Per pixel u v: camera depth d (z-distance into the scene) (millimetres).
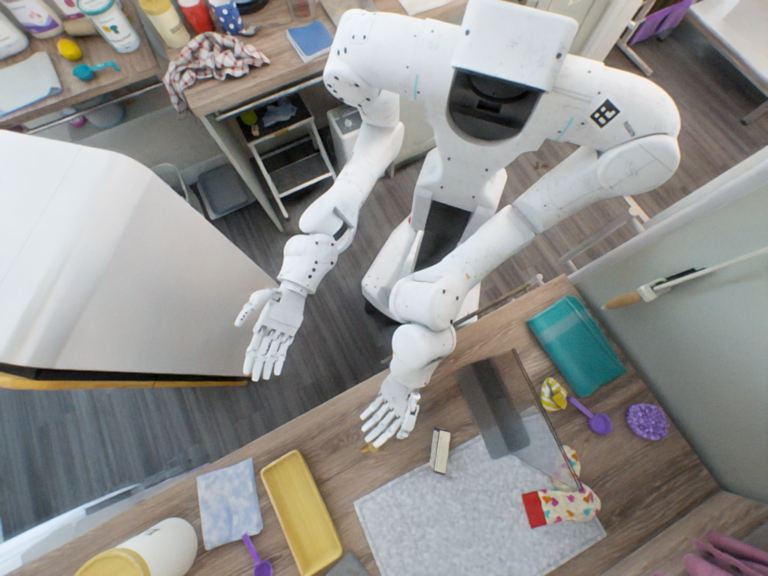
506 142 508
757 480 643
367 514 696
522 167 2024
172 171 1805
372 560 676
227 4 1020
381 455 733
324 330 1731
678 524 689
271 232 1900
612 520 695
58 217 689
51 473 1538
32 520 1482
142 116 1400
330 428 750
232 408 1619
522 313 827
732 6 2096
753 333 527
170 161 1809
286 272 605
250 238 1889
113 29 1019
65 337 666
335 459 731
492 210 718
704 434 709
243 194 1942
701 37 2339
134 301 816
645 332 728
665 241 590
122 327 797
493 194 695
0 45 1051
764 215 446
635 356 789
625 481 716
